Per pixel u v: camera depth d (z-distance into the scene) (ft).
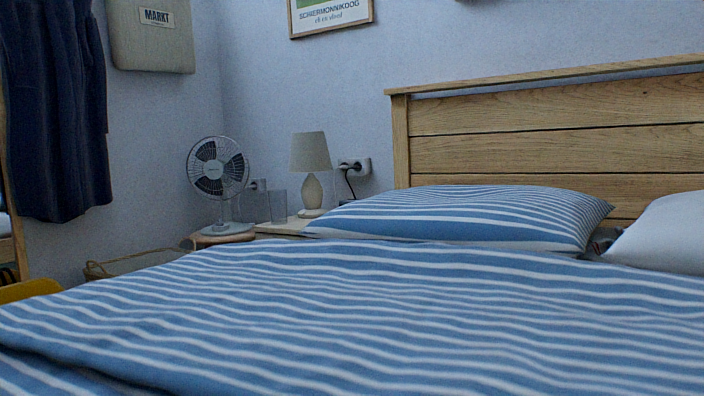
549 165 4.896
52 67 5.407
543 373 1.504
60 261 5.805
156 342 1.921
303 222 5.911
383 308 2.112
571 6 4.772
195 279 2.766
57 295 2.578
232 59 7.421
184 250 6.361
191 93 7.215
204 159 6.728
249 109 7.362
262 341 1.830
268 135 7.217
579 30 4.761
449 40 5.496
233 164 6.516
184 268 2.984
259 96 7.214
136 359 1.789
